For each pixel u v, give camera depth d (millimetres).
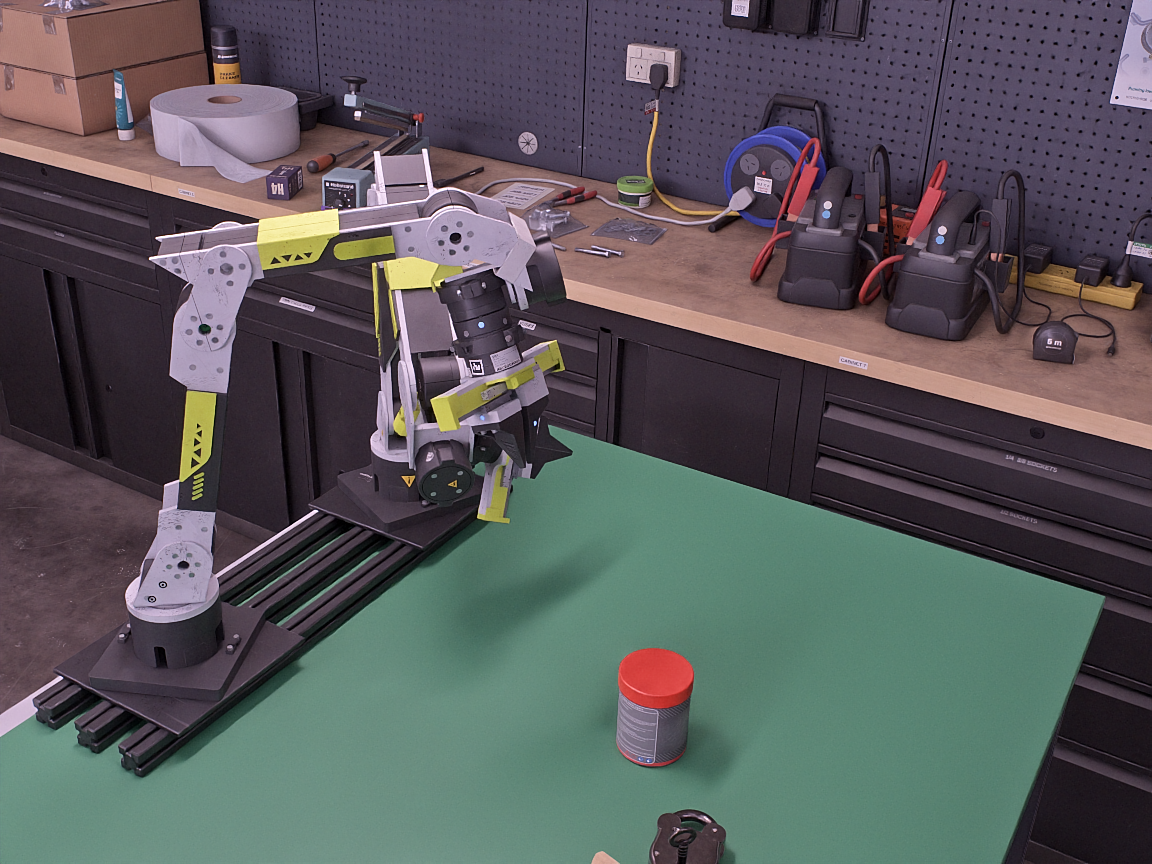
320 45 3214
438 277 1199
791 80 2593
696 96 2719
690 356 2306
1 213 3287
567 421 2522
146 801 1217
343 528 1645
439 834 1190
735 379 2274
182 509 1244
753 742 1315
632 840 1191
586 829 1201
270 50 3309
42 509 3333
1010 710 1372
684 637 1470
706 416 2340
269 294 2860
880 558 1630
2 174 3188
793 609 1526
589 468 1816
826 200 2217
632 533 1666
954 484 2126
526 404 1245
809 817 1223
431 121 3122
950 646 1470
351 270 2674
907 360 2083
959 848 1194
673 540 1654
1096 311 2299
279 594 1471
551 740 1309
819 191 2234
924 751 1311
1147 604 2029
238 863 1152
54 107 3150
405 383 1333
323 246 1141
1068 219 2411
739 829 1207
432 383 1339
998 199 2186
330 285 2725
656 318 2294
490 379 1211
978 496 2112
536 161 3004
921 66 2444
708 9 2627
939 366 2066
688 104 2736
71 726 1307
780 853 1182
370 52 3176
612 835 1195
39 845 1164
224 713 1327
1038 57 2326
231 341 1174
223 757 1273
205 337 1163
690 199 2859
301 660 1413
